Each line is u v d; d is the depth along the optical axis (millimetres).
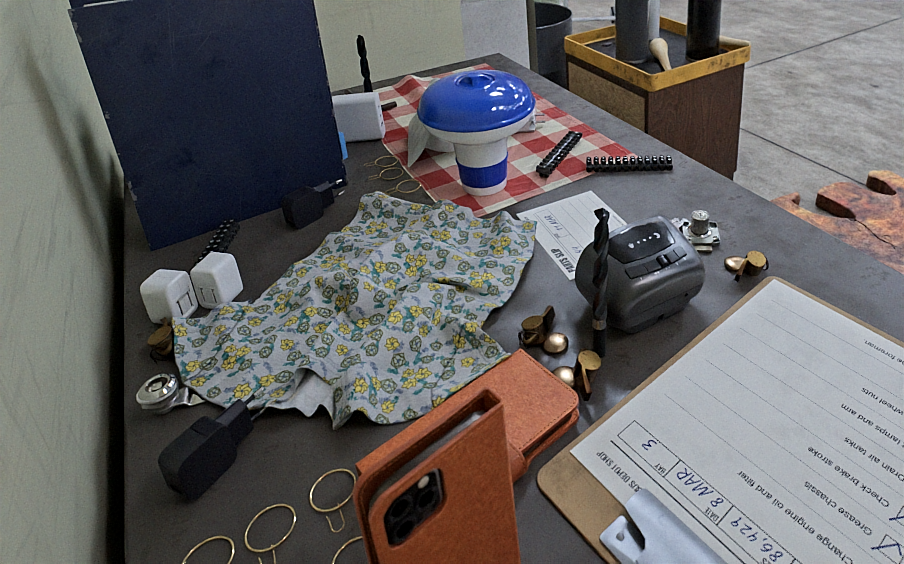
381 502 283
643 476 443
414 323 562
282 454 468
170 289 580
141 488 445
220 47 690
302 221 740
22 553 316
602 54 1971
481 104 724
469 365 542
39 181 538
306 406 500
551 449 468
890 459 450
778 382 516
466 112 717
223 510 429
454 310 603
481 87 751
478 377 514
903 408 490
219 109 708
